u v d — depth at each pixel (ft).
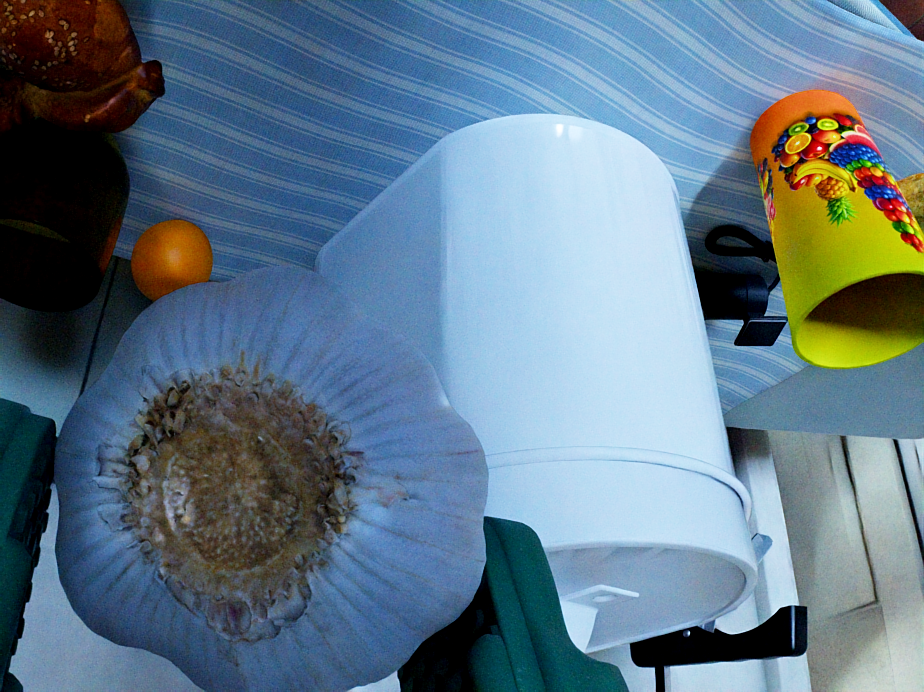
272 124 1.332
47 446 0.270
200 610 0.231
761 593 2.740
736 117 1.324
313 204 1.506
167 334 0.257
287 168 1.423
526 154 1.277
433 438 0.267
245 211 1.516
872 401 2.223
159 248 1.417
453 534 0.259
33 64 0.904
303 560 0.235
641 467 0.988
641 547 0.957
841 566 5.606
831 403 2.224
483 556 0.277
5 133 1.064
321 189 1.472
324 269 1.567
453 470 0.269
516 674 0.259
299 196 1.486
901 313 1.213
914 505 5.358
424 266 1.263
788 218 1.186
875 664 5.056
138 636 0.254
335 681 0.260
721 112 1.316
